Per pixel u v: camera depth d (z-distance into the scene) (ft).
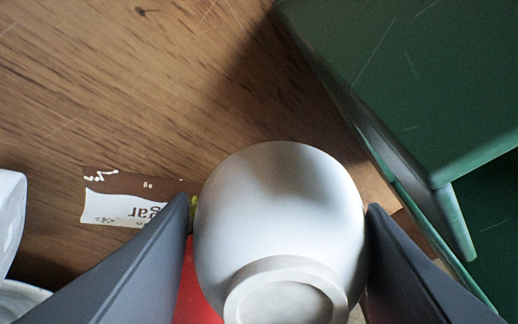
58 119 0.449
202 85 0.451
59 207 0.561
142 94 0.445
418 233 2.617
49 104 0.432
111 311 0.187
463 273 0.324
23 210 0.531
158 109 0.465
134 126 0.477
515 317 0.351
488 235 0.412
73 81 0.416
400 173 0.210
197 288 0.473
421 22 0.200
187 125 0.491
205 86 0.453
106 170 0.511
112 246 0.657
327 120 0.531
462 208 0.451
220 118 0.493
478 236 0.419
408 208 0.402
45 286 0.713
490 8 0.171
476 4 0.179
